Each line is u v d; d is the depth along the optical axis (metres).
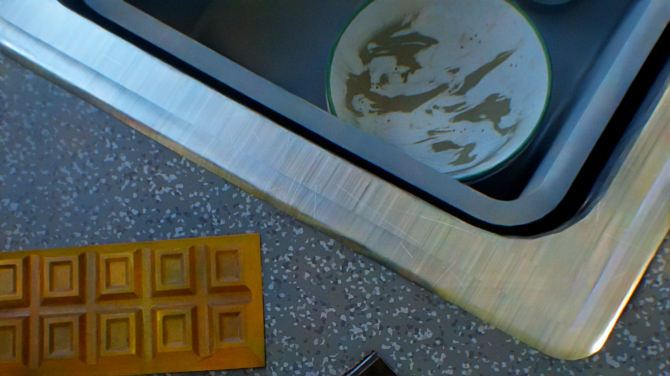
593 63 0.719
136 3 0.656
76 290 0.507
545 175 0.553
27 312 0.509
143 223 0.527
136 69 0.548
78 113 0.545
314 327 0.508
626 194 0.518
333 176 0.527
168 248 0.513
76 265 0.511
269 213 0.526
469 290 0.506
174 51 0.580
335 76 0.659
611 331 0.502
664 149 0.524
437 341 0.504
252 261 0.513
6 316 0.508
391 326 0.507
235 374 0.503
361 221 0.519
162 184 0.532
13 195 0.533
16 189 0.534
